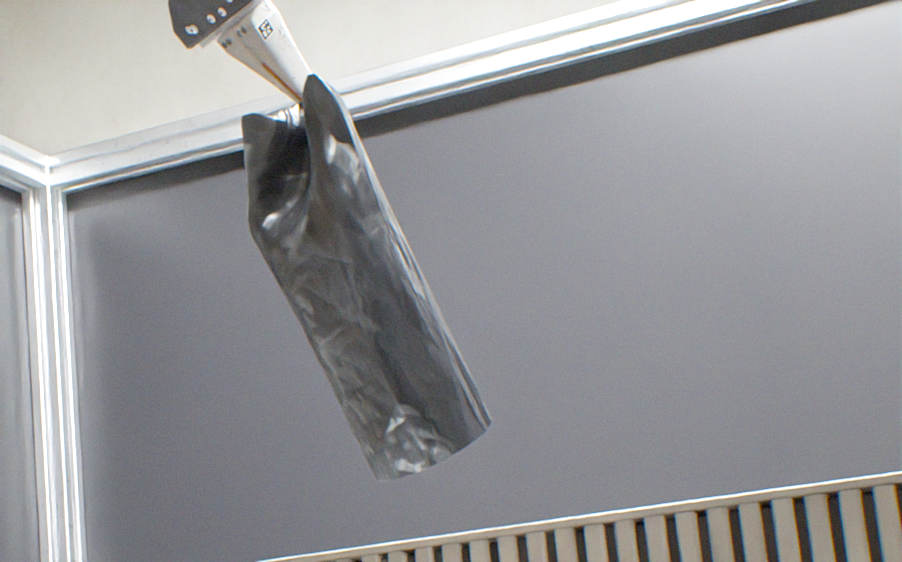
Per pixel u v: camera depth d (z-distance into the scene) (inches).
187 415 97.83
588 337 88.56
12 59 118.23
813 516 33.21
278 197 57.32
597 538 34.88
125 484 98.98
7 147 99.31
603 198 89.17
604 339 88.19
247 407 96.28
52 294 100.82
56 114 116.14
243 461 95.96
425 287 57.22
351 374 56.05
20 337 100.54
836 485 33.07
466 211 92.24
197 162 99.66
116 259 101.16
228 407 96.79
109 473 99.52
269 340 96.23
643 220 88.14
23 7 118.39
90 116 114.98
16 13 118.57
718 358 85.68
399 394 55.91
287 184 57.43
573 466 88.03
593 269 88.90
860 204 83.84
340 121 55.45
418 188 93.59
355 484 92.94
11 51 118.35
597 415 87.84
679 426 86.05
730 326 85.64
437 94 93.19
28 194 102.43
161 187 100.48
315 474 94.01
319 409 94.40
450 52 92.05
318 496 93.77
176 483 97.58
